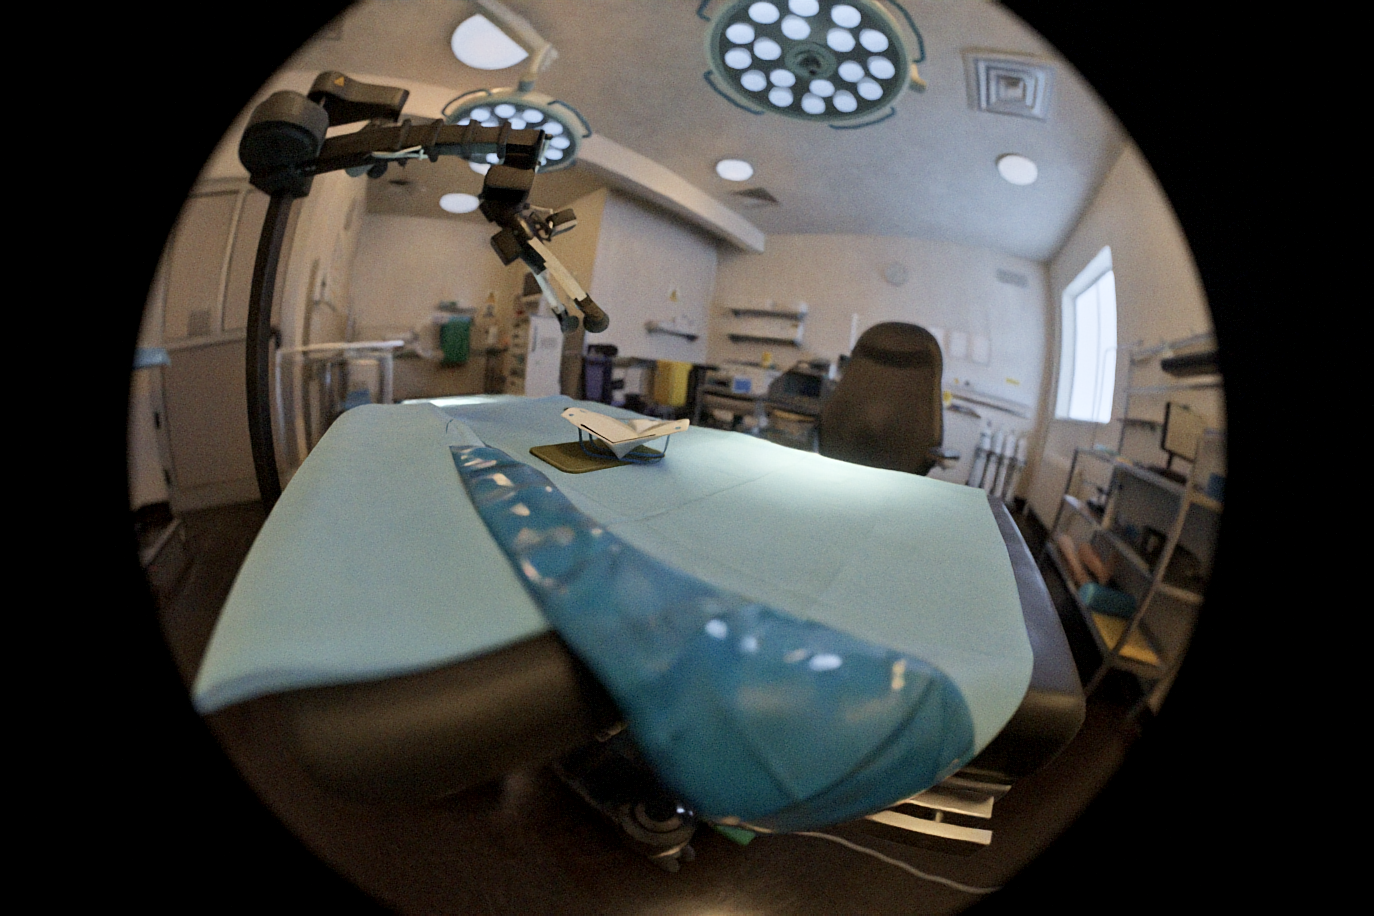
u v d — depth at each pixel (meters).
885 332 1.627
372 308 3.524
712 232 4.847
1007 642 0.118
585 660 0.088
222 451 0.795
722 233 4.099
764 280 4.759
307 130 0.106
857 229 3.584
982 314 2.860
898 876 0.193
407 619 0.076
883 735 0.074
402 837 0.200
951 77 0.698
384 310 3.689
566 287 0.479
